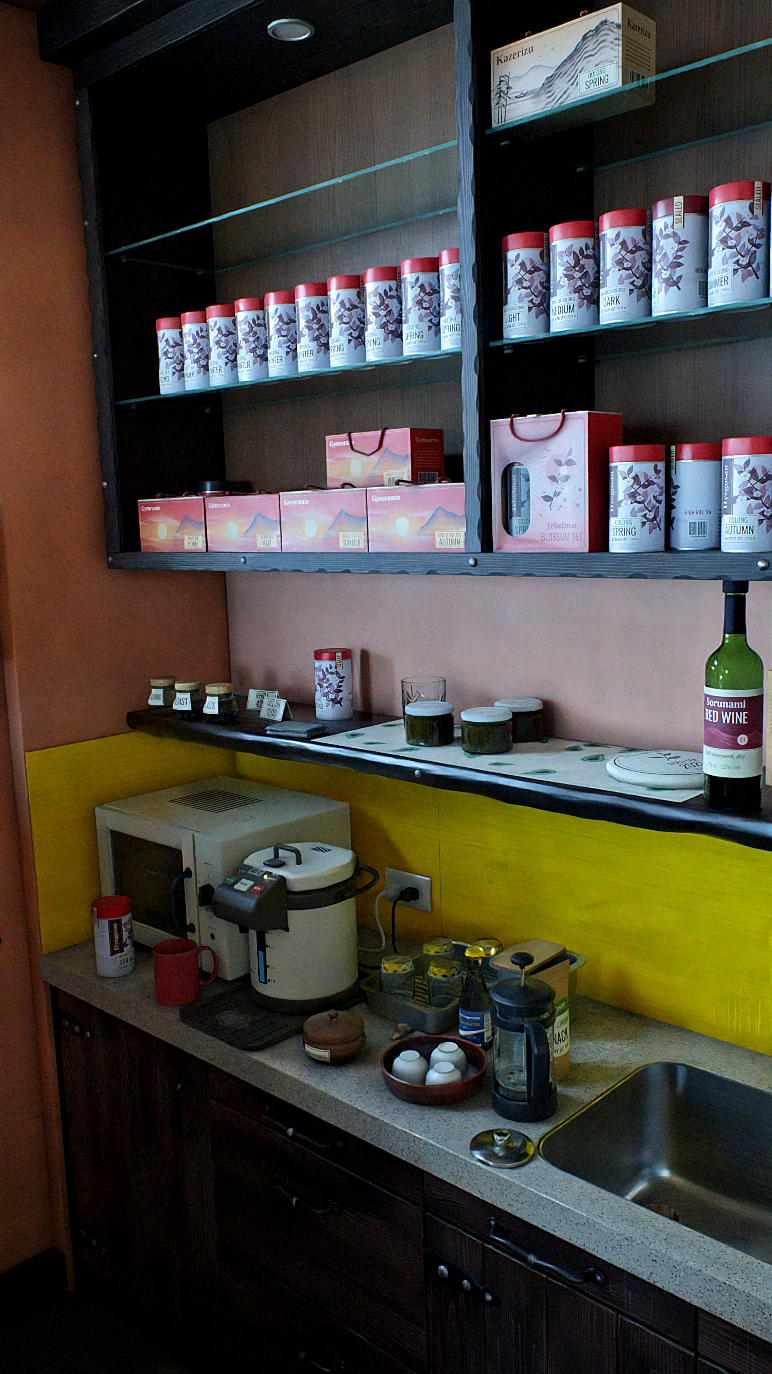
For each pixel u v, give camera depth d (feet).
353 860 6.617
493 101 5.094
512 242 5.127
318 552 6.200
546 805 5.449
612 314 4.846
